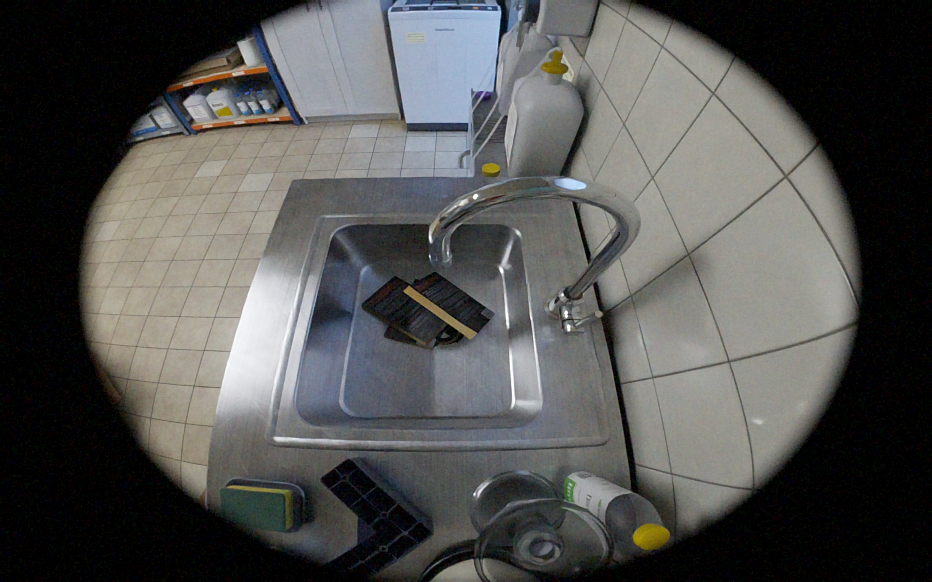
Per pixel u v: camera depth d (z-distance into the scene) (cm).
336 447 45.2
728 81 26.5
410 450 45.4
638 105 44.1
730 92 26.7
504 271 80.5
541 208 70.2
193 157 210.8
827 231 19.4
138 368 133.5
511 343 71.0
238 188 193.6
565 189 25.2
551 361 52.8
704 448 31.5
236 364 51.4
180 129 218.2
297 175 199.3
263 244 171.2
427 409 64.1
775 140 22.9
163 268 162.3
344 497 39.1
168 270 161.7
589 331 55.4
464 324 64.8
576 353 53.6
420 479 43.6
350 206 69.5
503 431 47.2
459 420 59.2
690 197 35.1
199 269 162.4
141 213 183.3
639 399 46.1
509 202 26.5
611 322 56.2
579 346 54.2
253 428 46.3
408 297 72.3
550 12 52.1
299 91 200.2
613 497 28.9
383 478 43.5
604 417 48.2
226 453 44.0
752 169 26.1
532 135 66.1
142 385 129.5
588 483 35.6
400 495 41.4
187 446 117.6
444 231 30.6
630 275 49.6
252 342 53.5
